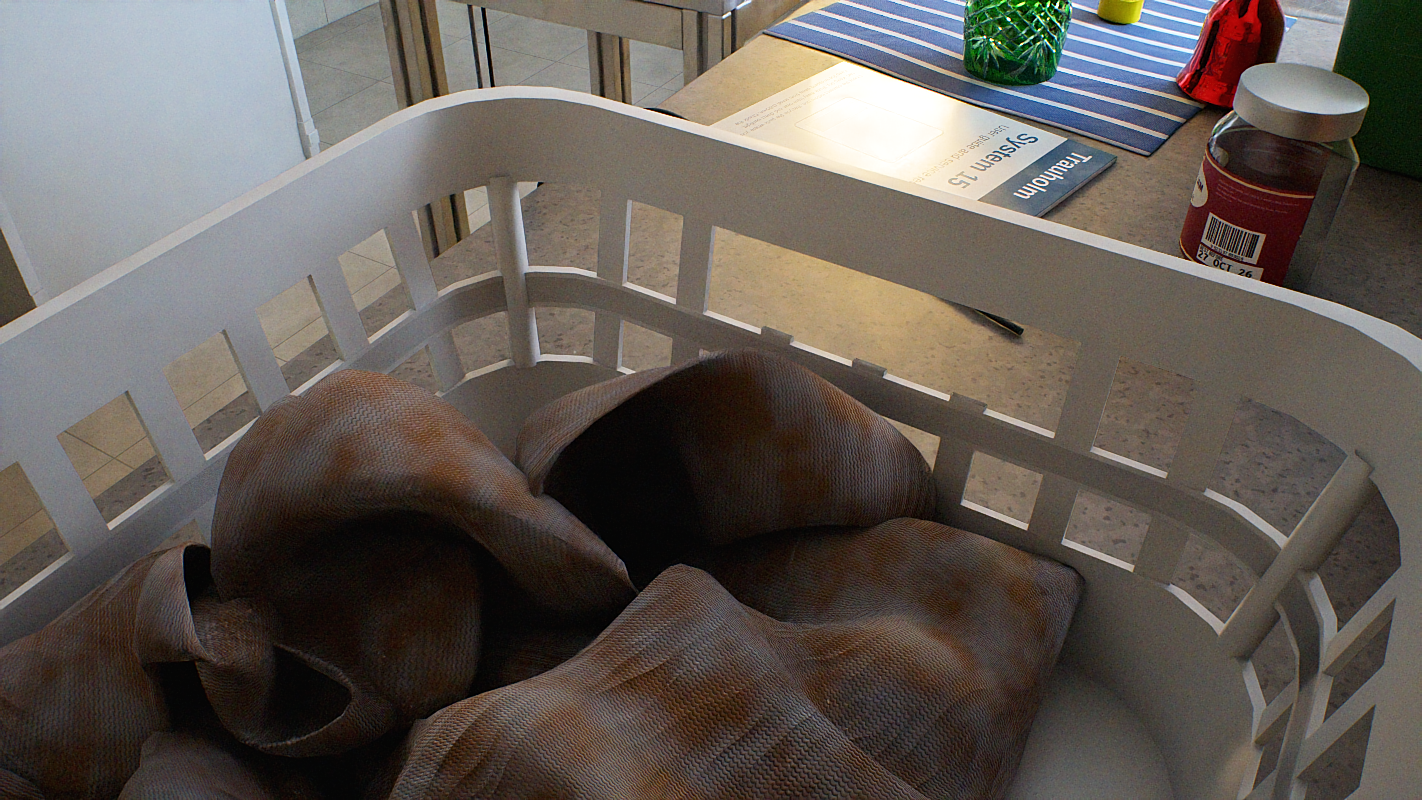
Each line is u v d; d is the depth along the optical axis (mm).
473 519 299
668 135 394
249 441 323
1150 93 766
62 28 1900
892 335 553
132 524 338
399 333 414
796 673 311
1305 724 282
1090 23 865
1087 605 381
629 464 400
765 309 570
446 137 409
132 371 329
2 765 276
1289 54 825
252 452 317
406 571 328
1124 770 361
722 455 349
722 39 953
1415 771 207
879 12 879
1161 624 365
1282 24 722
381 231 2383
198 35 2173
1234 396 328
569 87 2935
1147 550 362
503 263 434
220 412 508
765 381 345
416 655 314
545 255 609
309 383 386
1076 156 689
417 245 414
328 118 2803
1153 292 329
